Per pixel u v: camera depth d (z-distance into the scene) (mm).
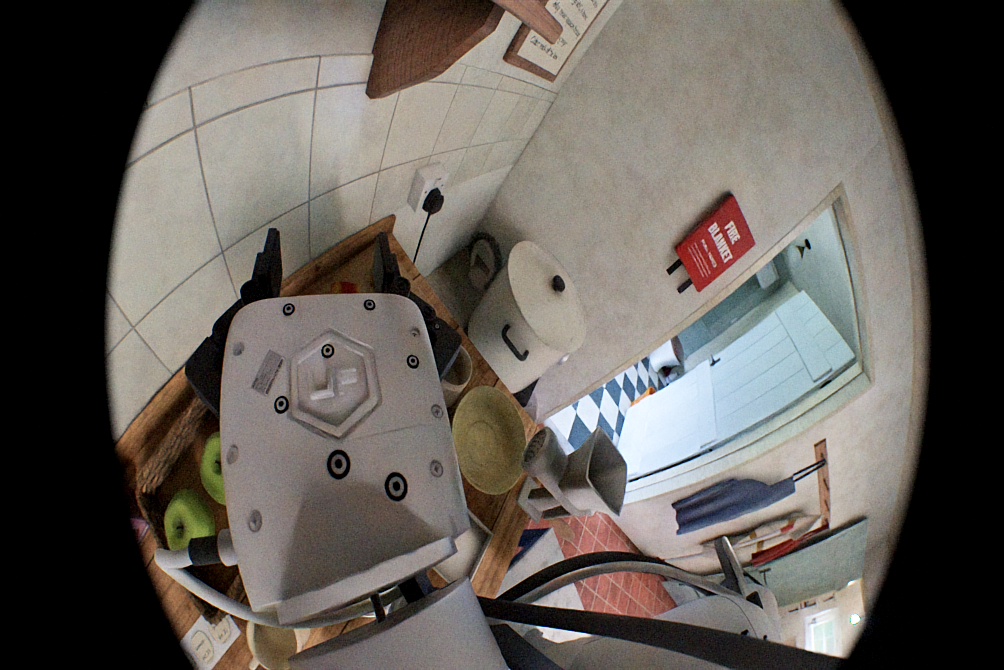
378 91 264
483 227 1276
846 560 684
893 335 385
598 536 1726
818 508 875
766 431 1032
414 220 688
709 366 1836
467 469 469
